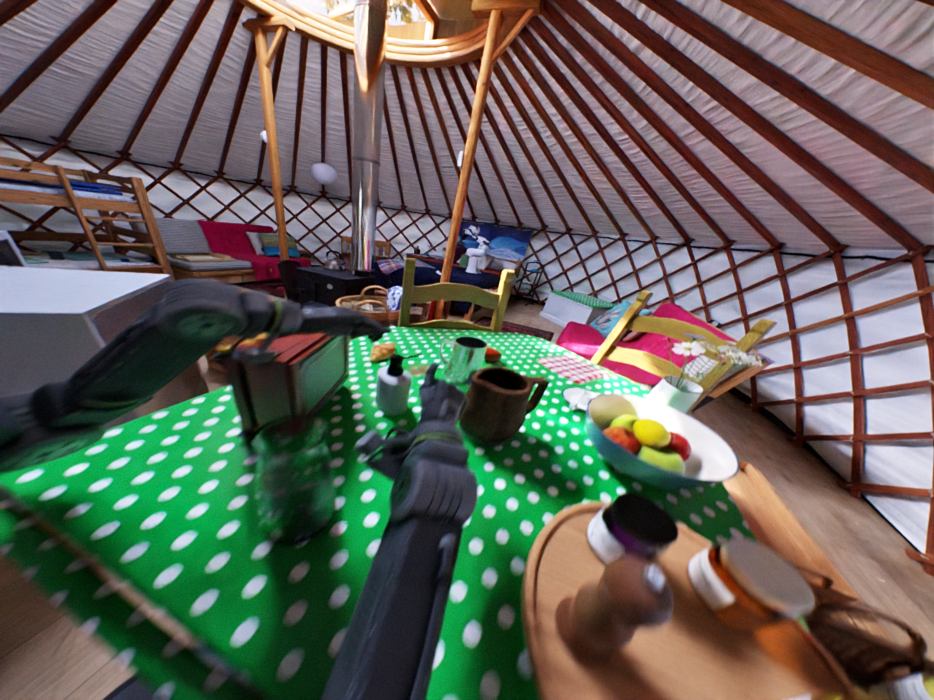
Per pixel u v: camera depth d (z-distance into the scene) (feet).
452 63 6.870
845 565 3.516
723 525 1.475
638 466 1.471
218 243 11.423
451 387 1.298
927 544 3.694
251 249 12.548
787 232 6.921
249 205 13.656
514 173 10.878
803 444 5.981
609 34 4.710
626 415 1.975
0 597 2.201
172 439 1.479
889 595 3.241
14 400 1.029
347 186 14.219
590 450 1.882
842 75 3.371
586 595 0.818
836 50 3.056
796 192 5.601
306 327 1.215
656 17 4.039
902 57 2.894
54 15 5.675
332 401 1.972
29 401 1.032
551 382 2.744
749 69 3.837
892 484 4.408
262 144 10.648
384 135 10.302
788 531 2.428
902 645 1.497
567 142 8.200
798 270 7.140
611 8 4.208
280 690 0.765
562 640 0.855
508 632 0.947
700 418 6.471
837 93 3.599
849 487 4.781
